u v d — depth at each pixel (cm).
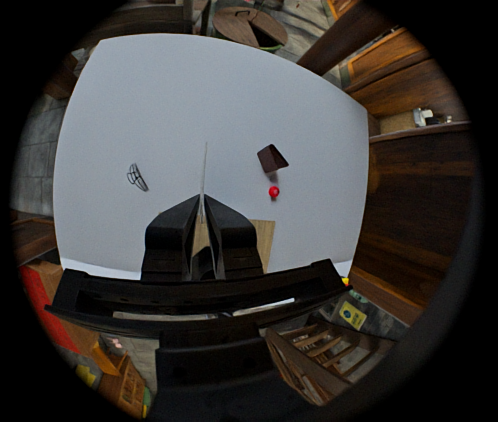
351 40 32.5
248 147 49.4
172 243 6.4
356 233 73.2
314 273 7.3
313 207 60.6
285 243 58.8
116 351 117.3
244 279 6.4
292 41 133.7
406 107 130.0
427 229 76.6
